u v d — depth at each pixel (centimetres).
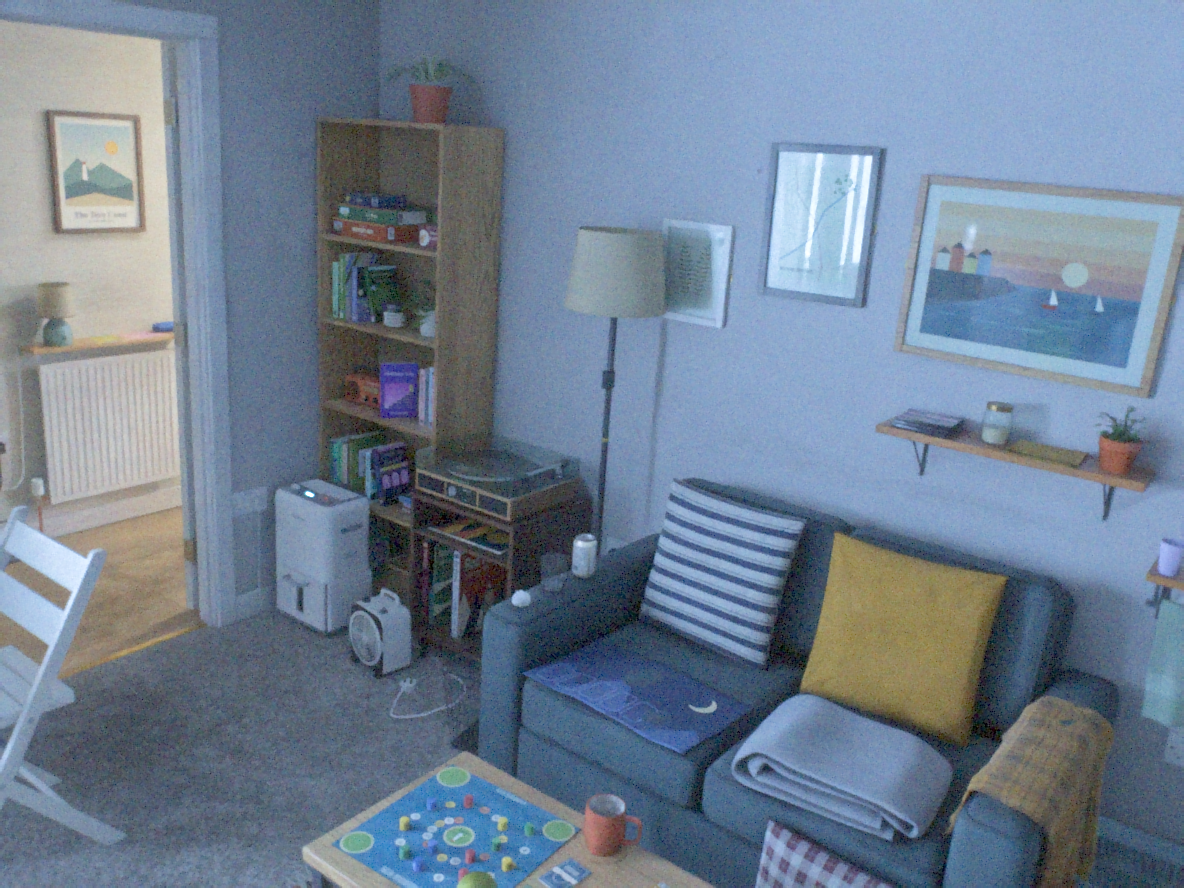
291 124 352.0
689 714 251.2
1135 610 251.9
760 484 310.0
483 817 210.6
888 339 277.5
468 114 354.0
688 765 235.3
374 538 398.3
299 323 372.9
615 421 339.3
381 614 342.6
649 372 327.4
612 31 312.8
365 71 371.5
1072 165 242.5
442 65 357.2
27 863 250.9
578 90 324.4
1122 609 253.7
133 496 467.7
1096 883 263.0
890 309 275.7
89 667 340.3
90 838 261.0
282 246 359.9
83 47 407.6
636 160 316.0
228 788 284.1
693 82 299.2
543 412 357.8
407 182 374.6
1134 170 234.9
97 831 255.2
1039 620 243.5
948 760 240.7
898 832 213.3
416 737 313.9
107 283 436.3
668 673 269.7
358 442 382.7
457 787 219.6
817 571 275.9
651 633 291.7
